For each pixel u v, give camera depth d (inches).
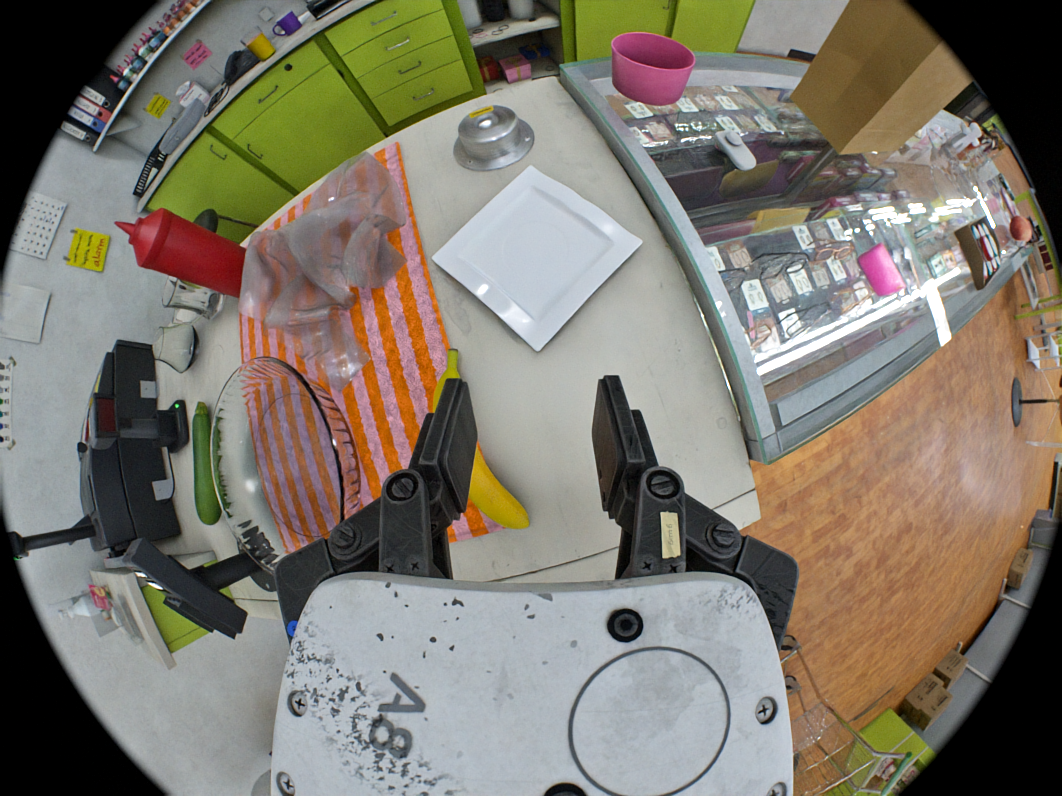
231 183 35.89
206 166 28.75
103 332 19.61
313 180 47.94
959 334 34.82
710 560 2.60
